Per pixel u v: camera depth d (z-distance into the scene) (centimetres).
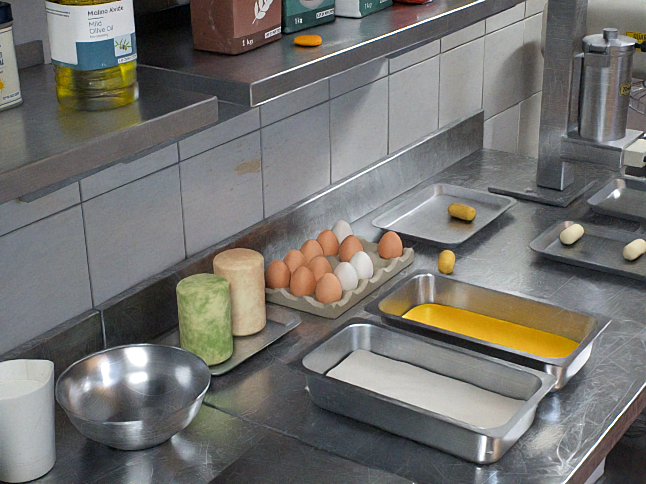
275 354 163.9
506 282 185.5
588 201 214.5
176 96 125.6
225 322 158.7
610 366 159.1
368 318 174.2
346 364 155.8
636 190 223.4
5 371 138.0
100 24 116.6
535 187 223.6
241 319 166.8
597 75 207.1
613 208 214.6
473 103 247.2
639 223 208.4
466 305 171.4
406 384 150.3
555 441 141.7
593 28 246.4
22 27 138.1
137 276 166.2
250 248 185.2
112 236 159.8
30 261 147.7
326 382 146.0
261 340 167.1
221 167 177.3
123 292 163.5
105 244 158.9
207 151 173.7
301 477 127.8
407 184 225.7
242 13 141.6
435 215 212.6
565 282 185.2
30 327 150.3
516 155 245.8
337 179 206.9
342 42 149.0
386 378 151.6
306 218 197.4
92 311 157.9
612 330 169.2
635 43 205.2
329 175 204.3
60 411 150.2
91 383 148.9
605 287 183.2
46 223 148.6
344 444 141.8
